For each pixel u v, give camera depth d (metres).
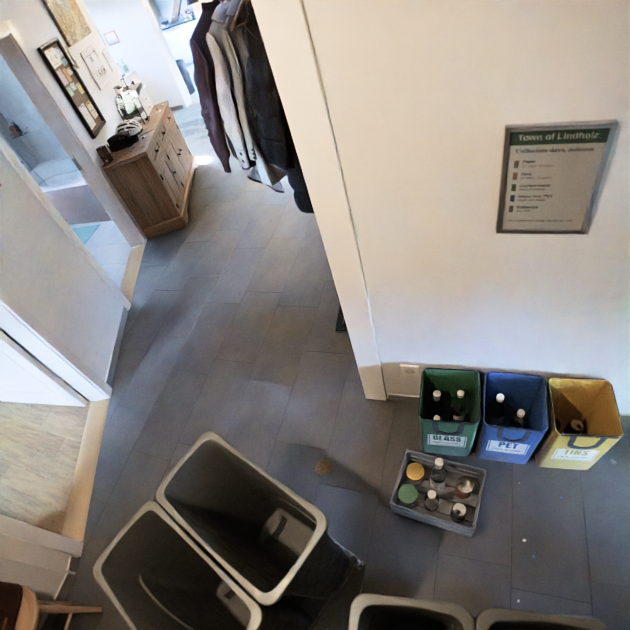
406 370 1.852
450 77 0.855
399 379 1.950
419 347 1.702
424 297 1.456
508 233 1.117
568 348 1.440
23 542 1.668
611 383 1.525
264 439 2.169
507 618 0.762
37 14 2.768
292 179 2.360
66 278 2.530
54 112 2.825
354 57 0.881
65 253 2.578
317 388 2.296
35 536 1.722
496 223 1.116
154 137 3.524
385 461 1.917
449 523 1.520
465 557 1.547
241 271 3.159
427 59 0.839
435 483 1.659
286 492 1.081
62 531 2.079
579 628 0.719
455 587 1.486
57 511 2.173
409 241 1.275
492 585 1.454
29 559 1.669
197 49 1.873
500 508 1.631
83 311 2.633
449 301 1.434
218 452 1.323
